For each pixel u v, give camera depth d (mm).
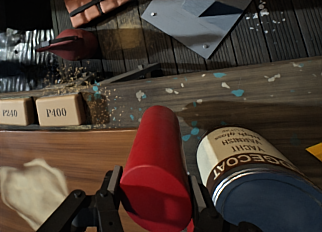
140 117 331
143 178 131
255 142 213
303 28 787
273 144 247
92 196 130
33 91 455
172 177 123
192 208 117
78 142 364
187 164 293
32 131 415
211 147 240
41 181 395
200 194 121
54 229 98
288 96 244
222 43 928
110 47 1187
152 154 144
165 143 163
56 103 371
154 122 211
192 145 292
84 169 355
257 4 870
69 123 356
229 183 174
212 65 941
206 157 235
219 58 929
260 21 868
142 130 202
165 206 123
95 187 343
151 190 128
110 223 98
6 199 438
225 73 280
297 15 800
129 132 324
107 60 1190
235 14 899
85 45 1025
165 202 124
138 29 1118
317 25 766
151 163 133
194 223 116
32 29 2641
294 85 242
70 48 983
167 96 314
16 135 434
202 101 291
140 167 133
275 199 159
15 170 430
